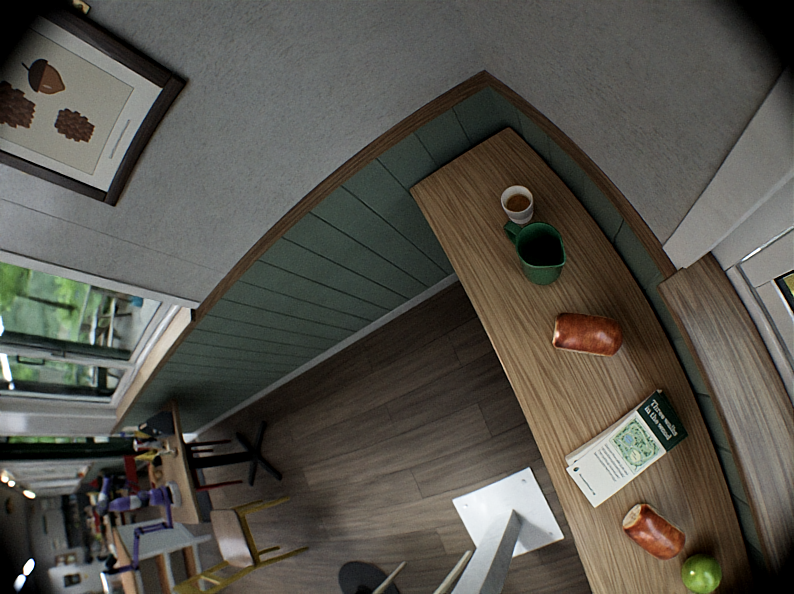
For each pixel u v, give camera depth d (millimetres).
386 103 547
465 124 656
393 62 461
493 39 378
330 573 1476
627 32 150
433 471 1341
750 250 188
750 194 128
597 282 483
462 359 1392
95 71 231
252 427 2032
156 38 253
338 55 415
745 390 208
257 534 1847
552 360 502
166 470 1303
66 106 241
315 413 1753
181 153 451
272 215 713
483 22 356
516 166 601
